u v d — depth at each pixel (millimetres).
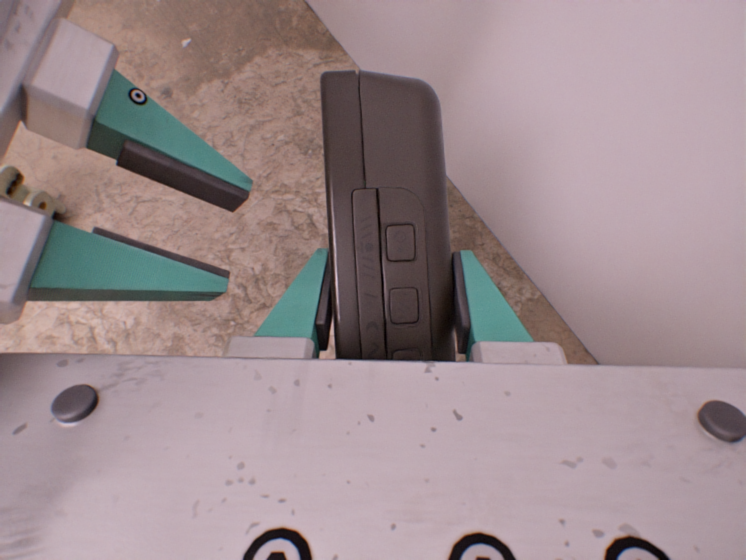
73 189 310
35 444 68
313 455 66
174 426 69
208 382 75
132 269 92
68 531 59
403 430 69
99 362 78
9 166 252
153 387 75
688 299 170
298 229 291
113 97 96
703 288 161
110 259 90
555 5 153
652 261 176
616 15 136
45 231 83
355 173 112
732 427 66
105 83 95
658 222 163
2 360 79
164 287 95
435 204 114
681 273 166
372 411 71
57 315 280
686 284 167
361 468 64
